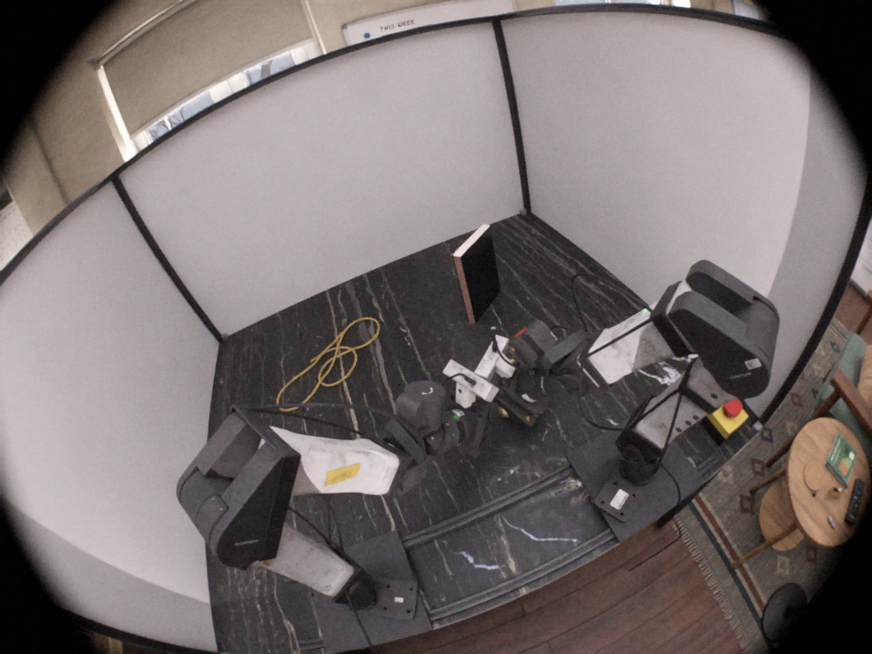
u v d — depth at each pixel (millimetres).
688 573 902
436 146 1048
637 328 343
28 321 358
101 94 857
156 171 782
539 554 535
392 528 629
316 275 1194
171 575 492
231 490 257
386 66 843
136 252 809
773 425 1127
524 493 602
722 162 450
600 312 876
